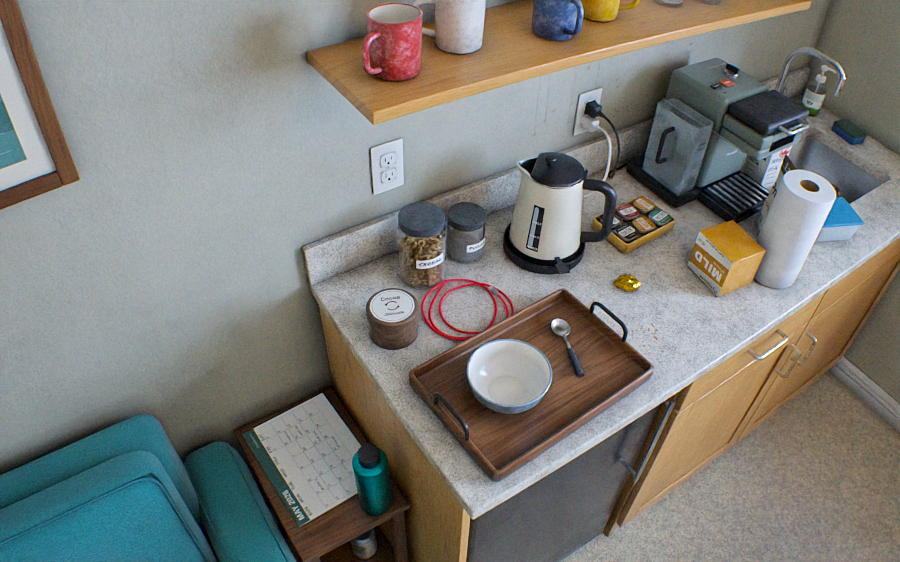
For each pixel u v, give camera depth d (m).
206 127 1.050
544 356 1.196
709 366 1.297
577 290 1.420
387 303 1.267
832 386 2.396
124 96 0.933
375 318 1.240
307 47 1.066
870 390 2.310
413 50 0.973
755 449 2.195
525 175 1.359
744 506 2.041
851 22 1.868
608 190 1.349
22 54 0.784
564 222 1.378
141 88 0.942
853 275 1.663
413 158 1.361
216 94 1.024
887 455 2.179
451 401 1.197
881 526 1.983
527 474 1.109
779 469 2.140
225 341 1.373
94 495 1.093
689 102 1.553
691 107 1.555
